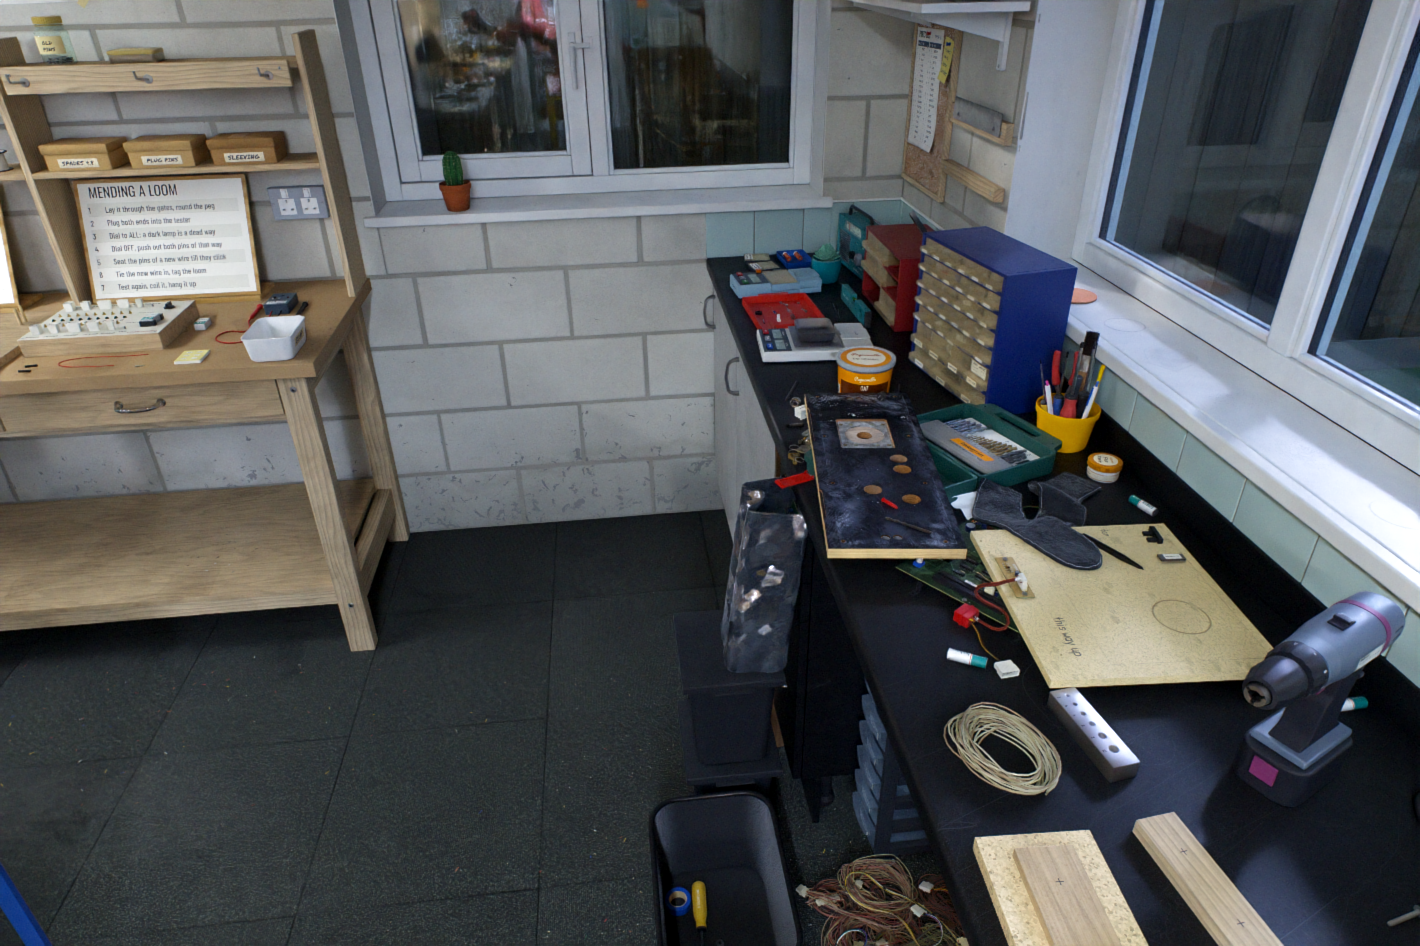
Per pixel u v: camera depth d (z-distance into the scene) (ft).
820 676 6.019
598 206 8.701
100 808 6.980
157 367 6.917
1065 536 4.425
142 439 9.336
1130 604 4.024
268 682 8.168
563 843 6.642
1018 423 5.577
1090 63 6.229
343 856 6.574
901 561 4.526
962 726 3.488
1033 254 5.760
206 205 8.067
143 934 6.071
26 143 7.440
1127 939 2.727
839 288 8.182
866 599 4.266
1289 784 3.154
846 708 6.194
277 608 9.097
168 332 7.318
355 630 8.393
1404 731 3.487
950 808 3.223
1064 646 3.790
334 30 7.720
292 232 8.495
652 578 9.437
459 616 8.942
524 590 9.292
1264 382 4.909
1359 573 3.673
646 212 8.698
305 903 6.252
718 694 5.708
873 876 6.340
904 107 8.572
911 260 6.950
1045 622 3.926
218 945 5.995
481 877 6.407
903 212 8.933
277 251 8.564
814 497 5.067
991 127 6.696
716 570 9.542
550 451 9.949
